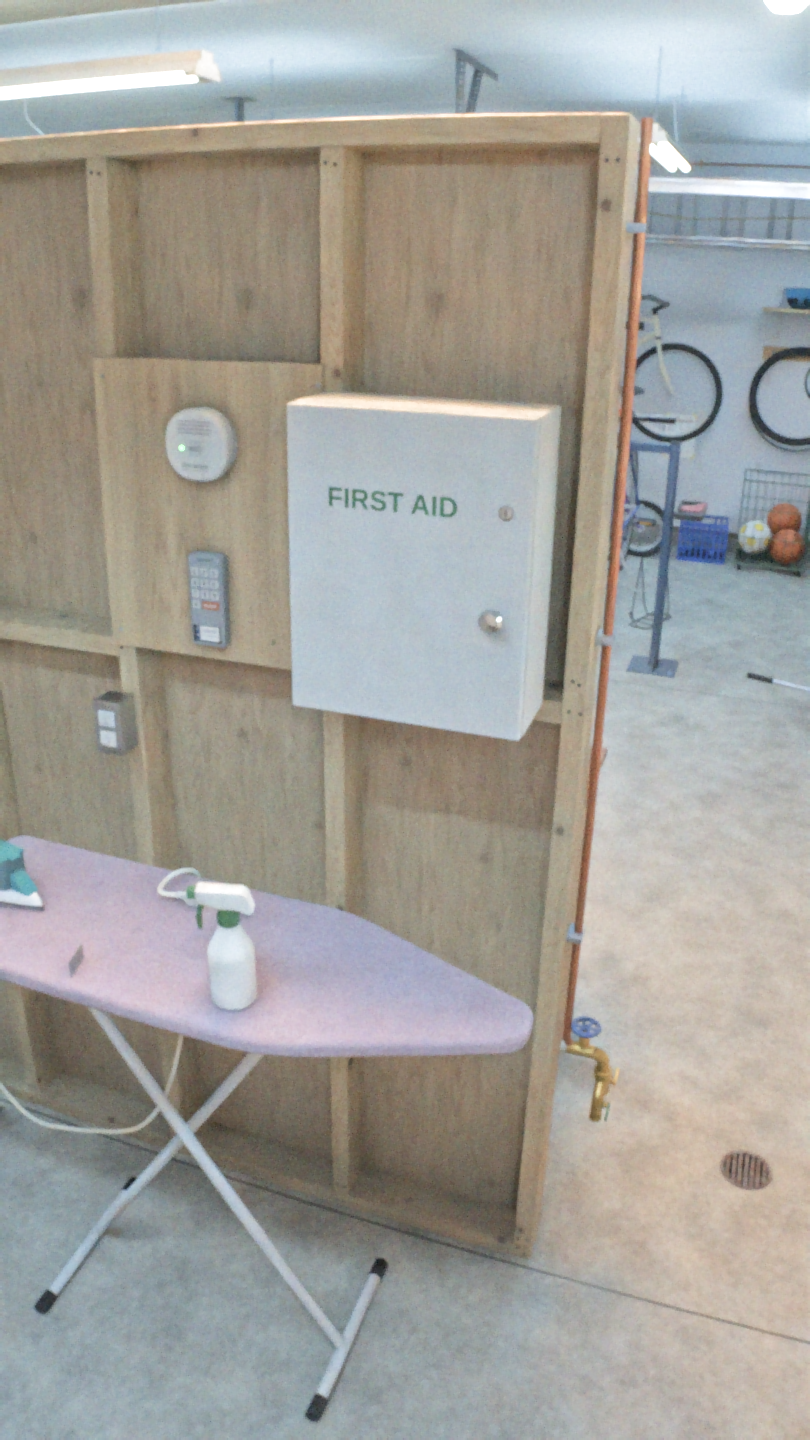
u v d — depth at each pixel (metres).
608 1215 2.221
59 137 1.583
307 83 4.827
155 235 1.683
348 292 1.546
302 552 1.533
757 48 3.737
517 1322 1.975
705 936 3.198
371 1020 1.513
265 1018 1.510
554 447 1.476
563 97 5.078
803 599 6.504
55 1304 1.977
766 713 4.816
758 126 5.720
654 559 7.286
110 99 5.237
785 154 6.483
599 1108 1.916
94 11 3.332
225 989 1.507
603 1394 1.834
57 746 2.149
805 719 4.760
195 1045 2.329
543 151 1.445
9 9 3.266
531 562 1.445
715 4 3.146
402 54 4.121
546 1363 1.893
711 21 3.370
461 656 1.508
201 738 2.015
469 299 1.557
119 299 1.672
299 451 1.478
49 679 2.092
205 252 1.665
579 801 1.720
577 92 4.914
